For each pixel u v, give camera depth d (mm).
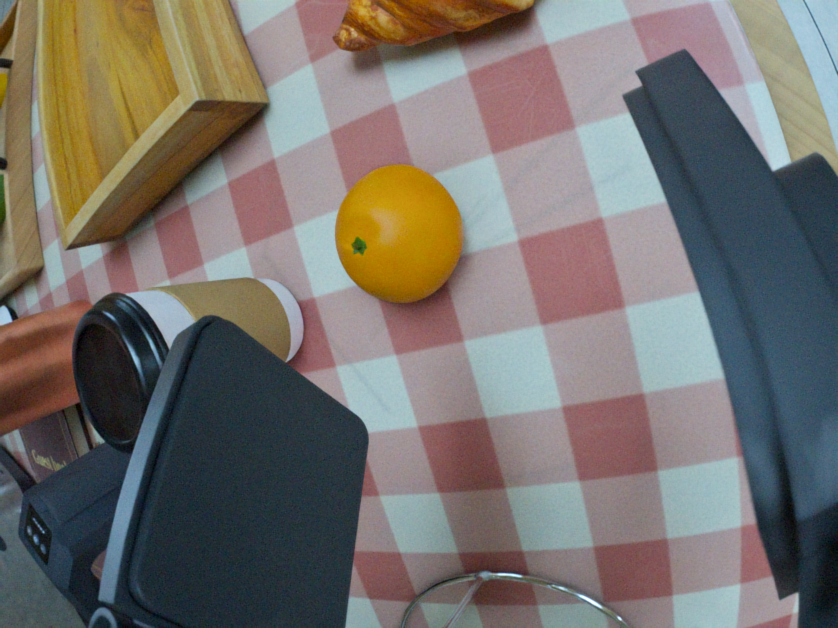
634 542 237
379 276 206
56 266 394
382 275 205
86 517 211
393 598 309
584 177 213
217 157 289
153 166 260
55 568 188
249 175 282
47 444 440
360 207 201
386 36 210
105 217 286
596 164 210
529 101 214
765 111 175
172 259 321
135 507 52
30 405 306
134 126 299
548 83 209
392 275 205
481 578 269
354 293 270
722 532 218
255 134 274
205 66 229
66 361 334
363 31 211
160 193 300
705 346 207
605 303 221
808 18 661
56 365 326
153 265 331
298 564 65
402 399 272
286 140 267
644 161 201
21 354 301
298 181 269
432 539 285
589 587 252
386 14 203
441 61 225
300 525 68
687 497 222
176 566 51
